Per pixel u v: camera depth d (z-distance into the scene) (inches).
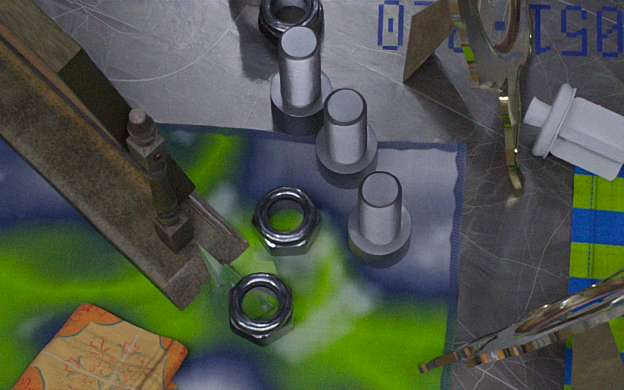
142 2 33.42
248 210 31.62
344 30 33.04
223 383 30.41
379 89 32.54
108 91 25.26
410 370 30.12
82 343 30.36
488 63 29.24
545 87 32.44
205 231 31.00
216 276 30.79
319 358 30.53
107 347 30.39
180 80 32.76
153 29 33.19
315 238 31.34
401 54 32.81
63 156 31.65
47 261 31.39
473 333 30.68
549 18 32.99
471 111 32.31
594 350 28.15
